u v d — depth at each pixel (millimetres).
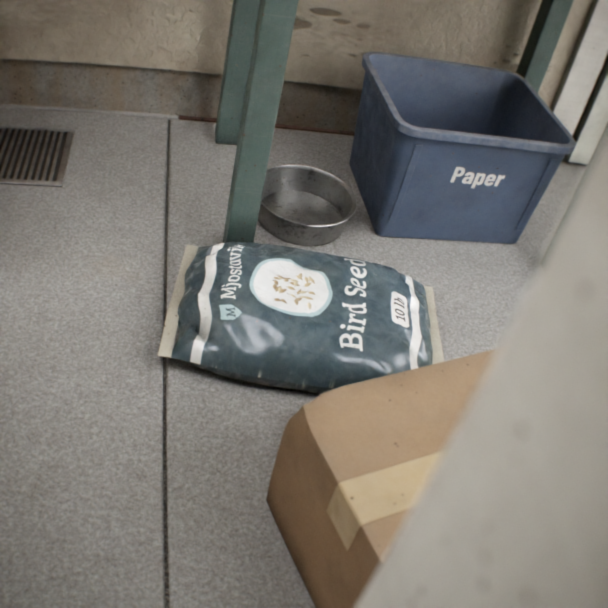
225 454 928
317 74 1493
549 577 177
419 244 1341
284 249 1132
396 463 716
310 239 1260
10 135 1368
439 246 1348
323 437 725
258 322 992
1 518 800
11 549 775
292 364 984
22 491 831
